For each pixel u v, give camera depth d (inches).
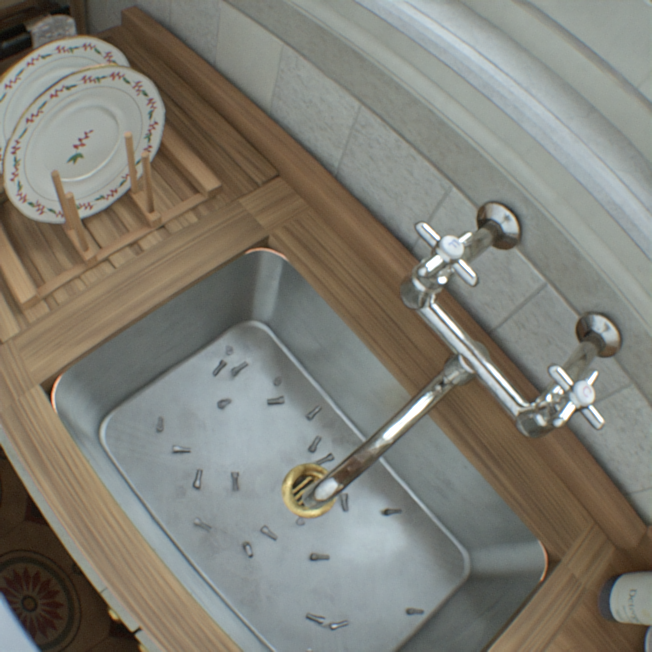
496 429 23.29
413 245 25.62
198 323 27.22
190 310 25.43
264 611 24.33
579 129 15.54
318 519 27.10
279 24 23.18
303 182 25.84
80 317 21.42
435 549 27.55
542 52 17.00
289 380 30.23
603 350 18.71
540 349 22.48
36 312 21.03
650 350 17.68
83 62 19.21
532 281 20.68
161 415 27.75
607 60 15.40
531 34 16.82
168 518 25.45
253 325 31.23
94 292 22.06
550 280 20.15
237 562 25.22
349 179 26.32
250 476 27.38
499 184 19.54
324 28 21.23
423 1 17.30
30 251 22.19
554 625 19.52
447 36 16.25
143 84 19.29
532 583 21.21
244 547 25.28
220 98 26.99
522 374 23.05
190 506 25.99
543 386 23.63
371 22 18.40
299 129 26.93
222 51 27.66
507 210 19.24
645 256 15.28
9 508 46.48
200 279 23.79
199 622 17.21
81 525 17.79
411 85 18.68
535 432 16.27
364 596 25.67
